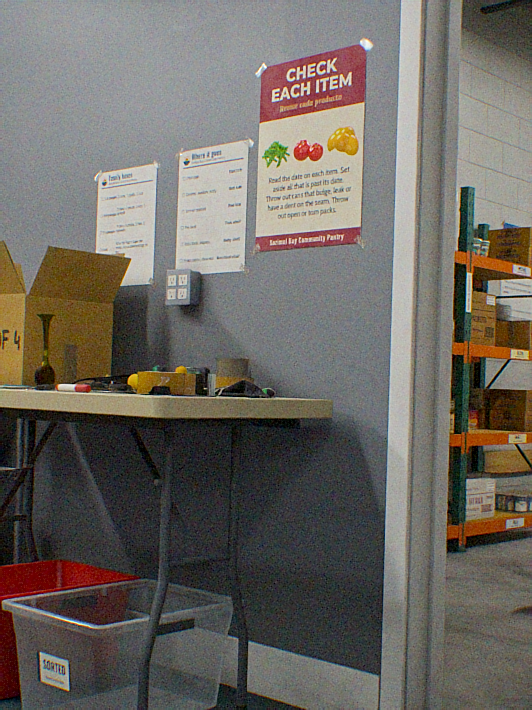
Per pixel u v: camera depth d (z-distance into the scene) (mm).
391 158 2550
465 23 6492
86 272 2914
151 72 3177
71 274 2883
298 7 2779
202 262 2986
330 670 2598
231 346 2896
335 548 2618
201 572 2940
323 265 2683
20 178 3629
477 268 5497
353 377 2602
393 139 2549
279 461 2758
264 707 2653
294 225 2754
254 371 2833
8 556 3584
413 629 2472
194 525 2967
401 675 2450
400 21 2549
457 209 5302
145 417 2183
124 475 3184
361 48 2625
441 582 2558
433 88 2518
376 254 2569
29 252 3574
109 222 3282
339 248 2649
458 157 6444
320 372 2675
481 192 6644
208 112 2998
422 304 2490
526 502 5941
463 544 5351
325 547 2640
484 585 4440
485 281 6535
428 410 2512
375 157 2584
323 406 2534
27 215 3591
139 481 3136
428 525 2515
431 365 2520
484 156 6667
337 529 2616
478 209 6619
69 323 2931
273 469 2771
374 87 2595
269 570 2766
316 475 2670
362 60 2622
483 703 2751
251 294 2852
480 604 4038
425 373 2501
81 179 3392
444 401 2541
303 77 2754
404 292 2488
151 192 3151
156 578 3067
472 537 5903
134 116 3223
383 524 2521
